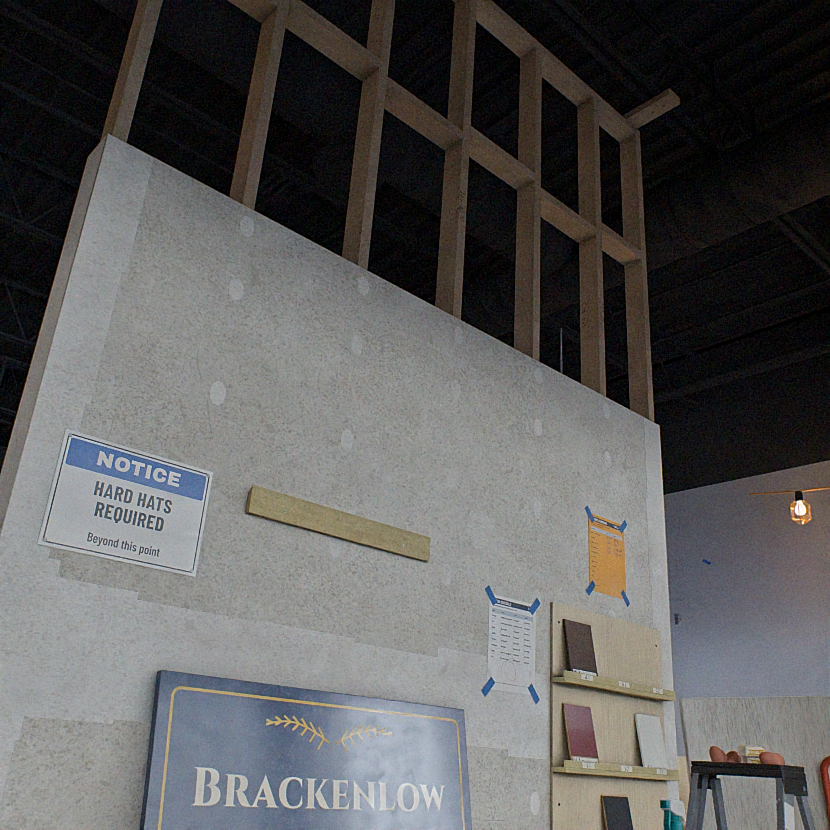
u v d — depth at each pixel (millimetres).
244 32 3359
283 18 2578
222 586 1938
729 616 6345
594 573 2916
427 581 2376
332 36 2730
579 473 3008
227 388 2084
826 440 6206
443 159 4027
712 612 6458
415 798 2078
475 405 2713
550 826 2456
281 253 2315
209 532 1950
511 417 2824
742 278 6182
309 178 4646
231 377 2100
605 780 2662
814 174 3765
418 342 2604
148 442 1903
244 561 1994
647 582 3127
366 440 2354
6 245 6407
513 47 3621
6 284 6855
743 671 6134
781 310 6558
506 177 3321
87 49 3886
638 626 2995
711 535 6668
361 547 2245
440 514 2479
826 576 5901
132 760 1703
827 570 5909
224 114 4997
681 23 3612
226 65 3429
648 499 3276
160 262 2045
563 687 2638
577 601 2815
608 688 2710
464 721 2293
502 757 2402
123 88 2125
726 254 5962
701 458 6955
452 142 3083
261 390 2153
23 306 7292
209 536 1948
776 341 6771
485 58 4478
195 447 1982
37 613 1650
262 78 2476
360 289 2489
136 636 1772
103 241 1953
